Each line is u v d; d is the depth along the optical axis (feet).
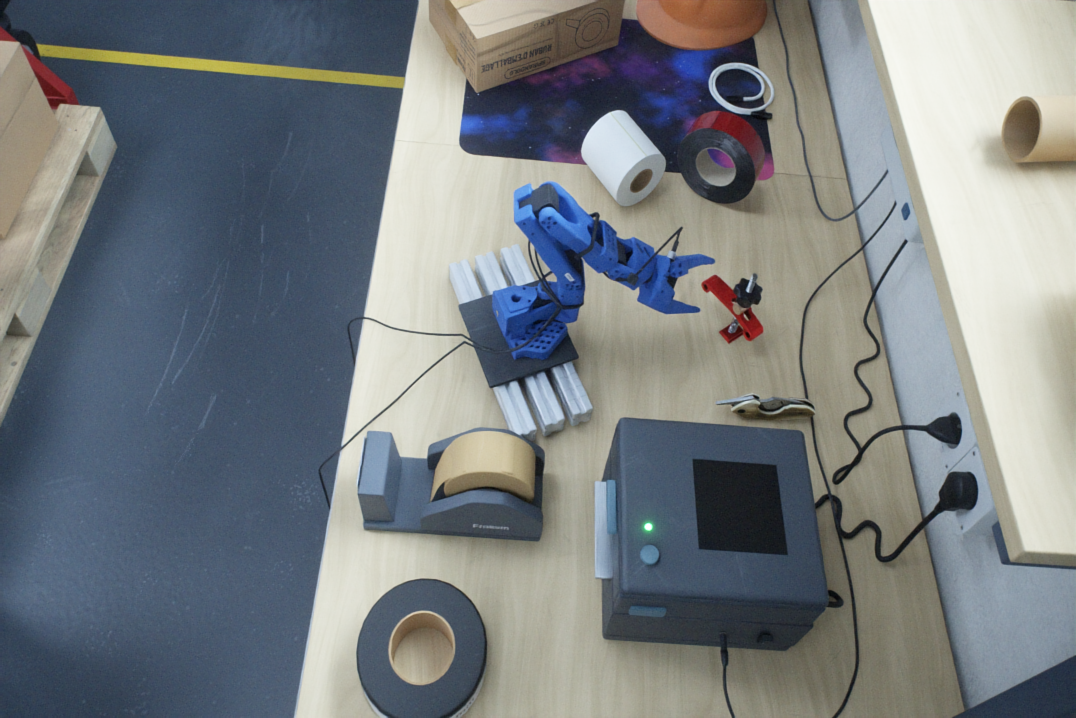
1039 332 1.815
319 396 7.083
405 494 3.515
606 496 3.116
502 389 3.753
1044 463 1.644
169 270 7.653
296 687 5.861
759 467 3.136
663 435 3.178
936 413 3.692
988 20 2.400
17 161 7.224
